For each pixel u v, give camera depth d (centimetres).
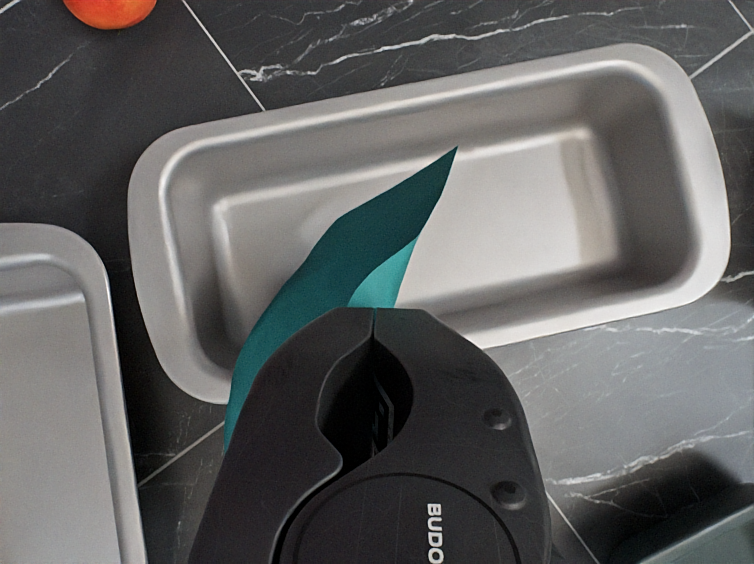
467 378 14.8
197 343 30.7
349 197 37.3
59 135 37.1
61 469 35.7
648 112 33.2
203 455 36.1
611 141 36.9
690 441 37.2
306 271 30.3
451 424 13.3
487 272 37.3
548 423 37.0
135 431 36.1
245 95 37.6
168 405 36.2
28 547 35.3
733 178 38.4
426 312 19.1
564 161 37.9
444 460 12.4
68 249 30.4
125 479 29.9
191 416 36.2
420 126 33.9
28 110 37.1
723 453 37.2
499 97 32.4
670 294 31.4
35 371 36.0
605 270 37.4
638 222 35.9
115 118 37.2
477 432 13.1
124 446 30.0
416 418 13.5
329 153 35.0
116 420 30.0
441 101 31.8
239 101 37.6
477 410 13.7
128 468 29.9
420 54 38.2
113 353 30.2
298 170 36.5
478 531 10.9
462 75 31.8
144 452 36.0
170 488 35.9
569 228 37.7
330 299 27.3
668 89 32.1
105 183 37.0
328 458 12.4
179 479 36.0
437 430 13.1
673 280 31.7
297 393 14.3
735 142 38.5
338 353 16.0
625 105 34.5
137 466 36.0
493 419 13.2
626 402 37.2
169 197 31.2
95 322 30.3
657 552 30.4
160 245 30.6
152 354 36.4
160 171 30.9
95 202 36.9
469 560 10.4
